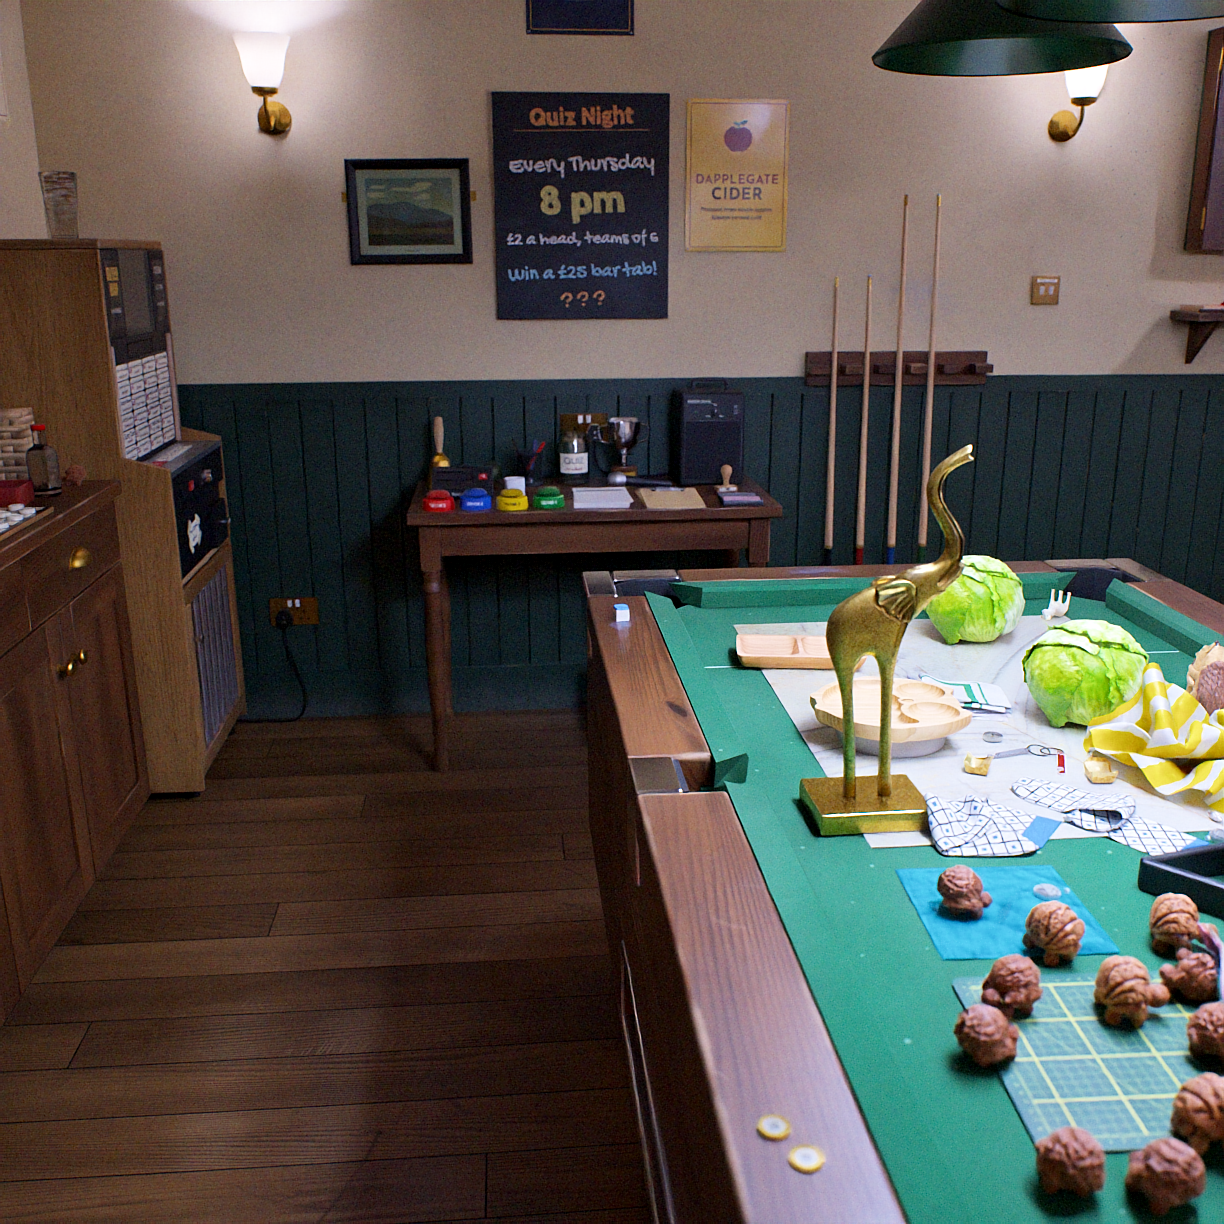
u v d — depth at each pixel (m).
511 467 3.642
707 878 1.166
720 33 3.351
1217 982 1.010
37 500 2.567
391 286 3.459
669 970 1.086
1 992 2.117
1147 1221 0.797
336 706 3.796
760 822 1.282
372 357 3.511
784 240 3.525
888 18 3.381
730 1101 0.857
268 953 2.509
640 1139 1.518
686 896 1.133
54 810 2.414
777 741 1.597
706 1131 0.889
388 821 3.097
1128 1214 0.804
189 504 3.114
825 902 1.199
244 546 3.631
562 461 3.503
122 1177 1.890
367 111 3.321
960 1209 0.758
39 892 2.323
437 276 3.464
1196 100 3.525
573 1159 1.934
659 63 3.358
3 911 2.138
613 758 1.769
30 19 3.175
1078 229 3.600
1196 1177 0.787
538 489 3.233
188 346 3.452
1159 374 3.745
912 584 1.297
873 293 3.597
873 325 3.624
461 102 3.338
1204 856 1.231
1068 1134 0.816
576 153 3.387
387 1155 1.942
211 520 3.384
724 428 3.474
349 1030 2.259
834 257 3.556
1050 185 3.555
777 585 2.199
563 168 3.395
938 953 1.111
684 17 3.330
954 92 3.455
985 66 1.775
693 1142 1.033
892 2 3.370
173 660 3.068
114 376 2.879
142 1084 2.106
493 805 3.188
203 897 2.728
